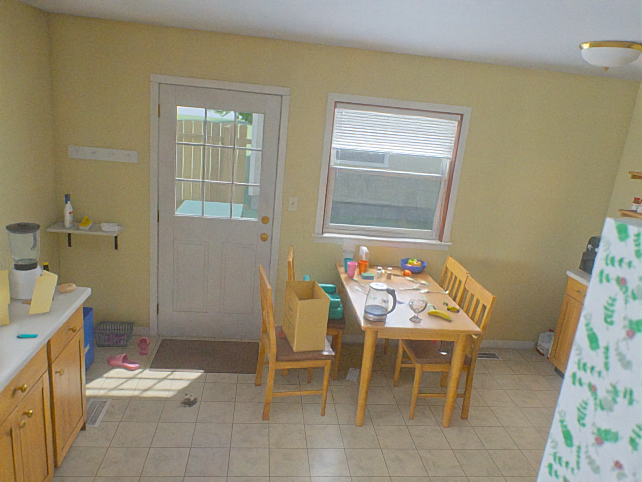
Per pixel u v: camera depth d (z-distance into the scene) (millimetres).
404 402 3469
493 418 3383
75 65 3433
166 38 3448
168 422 3013
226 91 3590
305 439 2981
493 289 4282
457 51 3273
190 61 3507
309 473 2708
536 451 3081
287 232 3936
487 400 3597
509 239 4166
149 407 3138
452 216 4041
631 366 1111
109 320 3977
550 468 1368
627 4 1715
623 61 2443
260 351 3414
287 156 3768
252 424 3071
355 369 3845
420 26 2510
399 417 3290
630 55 2402
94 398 3173
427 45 3137
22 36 3009
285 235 3941
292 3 2255
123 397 3213
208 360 3759
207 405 3216
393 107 3754
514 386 3828
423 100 3764
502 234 4147
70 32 3373
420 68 3695
